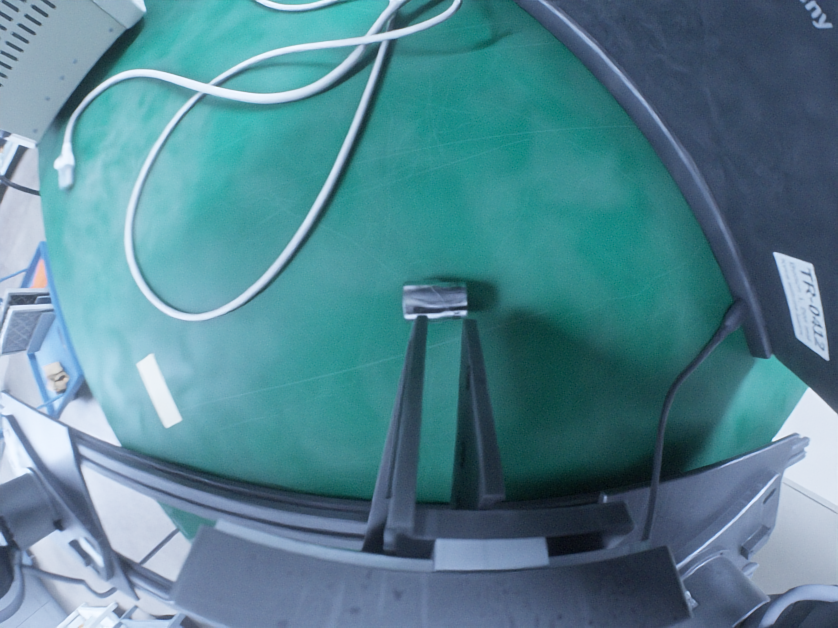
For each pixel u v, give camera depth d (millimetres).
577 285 144
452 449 150
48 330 827
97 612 951
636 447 147
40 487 123
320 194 142
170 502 137
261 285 145
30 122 115
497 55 138
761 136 58
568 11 111
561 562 51
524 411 148
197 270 150
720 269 139
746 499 115
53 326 829
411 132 142
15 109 92
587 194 141
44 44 75
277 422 152
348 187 145
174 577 1016
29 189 183
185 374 153
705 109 79
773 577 273
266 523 136
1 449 862
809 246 58
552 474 149
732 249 121
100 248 152
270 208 147
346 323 148
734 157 81
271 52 135
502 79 139
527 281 144
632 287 143
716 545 112
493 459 65
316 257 147
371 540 99
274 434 153
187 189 148
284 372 151
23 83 83
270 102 140
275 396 152
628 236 141
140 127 147
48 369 779
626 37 91
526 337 146
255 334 150
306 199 146
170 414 155
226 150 146
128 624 869
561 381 146
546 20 126
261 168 146
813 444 276
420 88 141
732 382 142
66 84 123
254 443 154
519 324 146
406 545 56
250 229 148
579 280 144
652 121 122
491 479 60
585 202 141
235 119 145
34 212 943
